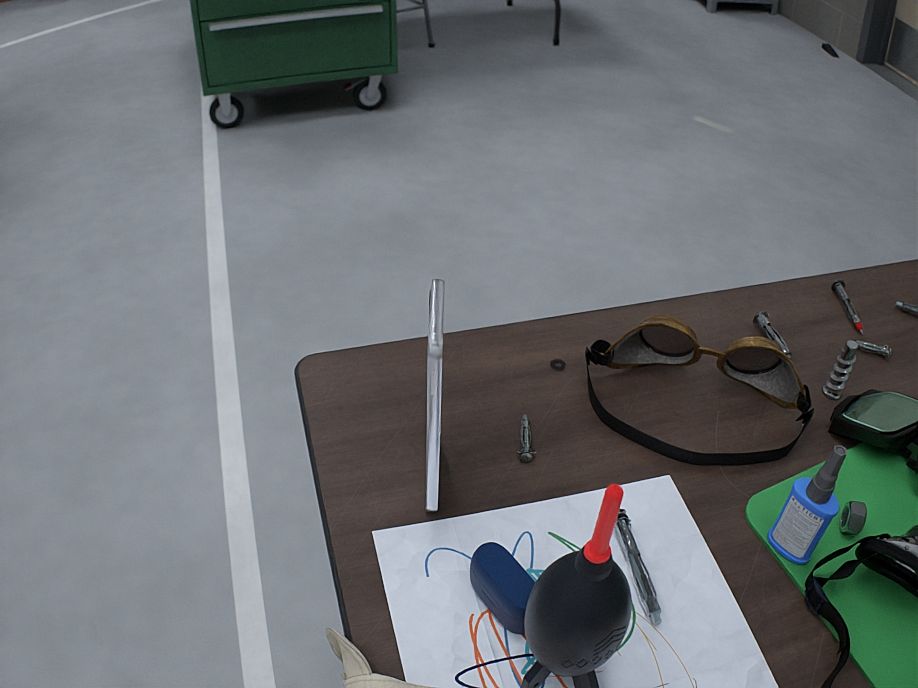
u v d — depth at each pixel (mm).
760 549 547
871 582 508
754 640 489
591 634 404
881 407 609
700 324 748
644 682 474
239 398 1748
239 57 2600
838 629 476
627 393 680
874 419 598
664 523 572
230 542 1452
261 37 2571
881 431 576
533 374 703
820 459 609
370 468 627
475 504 596
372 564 558
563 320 760
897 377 678
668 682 472
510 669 489
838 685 453
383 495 606
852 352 627
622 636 419
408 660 498
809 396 625
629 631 505
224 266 2138
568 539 567
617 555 553
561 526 576
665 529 568
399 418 668
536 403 676
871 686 447
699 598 520
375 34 2643
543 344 734
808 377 685
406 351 733
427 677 488
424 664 495
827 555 501
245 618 1327
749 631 495
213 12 2481
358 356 729
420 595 536
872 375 682
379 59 2705
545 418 662
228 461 1607
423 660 498
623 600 407
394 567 555
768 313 758
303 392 696
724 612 509
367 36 2642
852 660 465
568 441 641
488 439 646
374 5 2571
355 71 2715
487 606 521
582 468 618
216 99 2735
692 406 665
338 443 649
